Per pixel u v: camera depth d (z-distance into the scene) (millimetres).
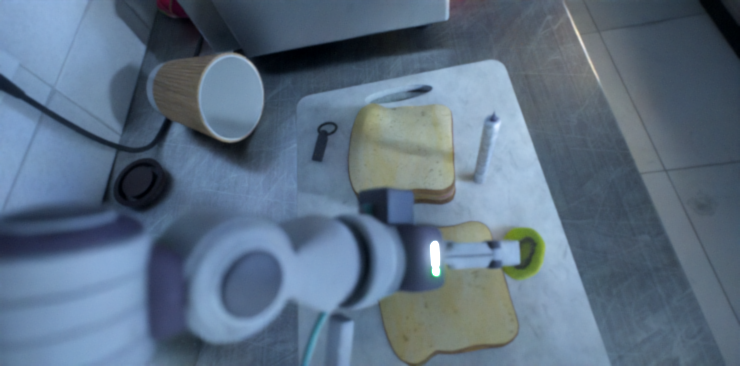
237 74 473
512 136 396
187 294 114
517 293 328
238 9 436
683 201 1202
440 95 436
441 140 371
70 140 436
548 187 376
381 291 173
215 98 504
